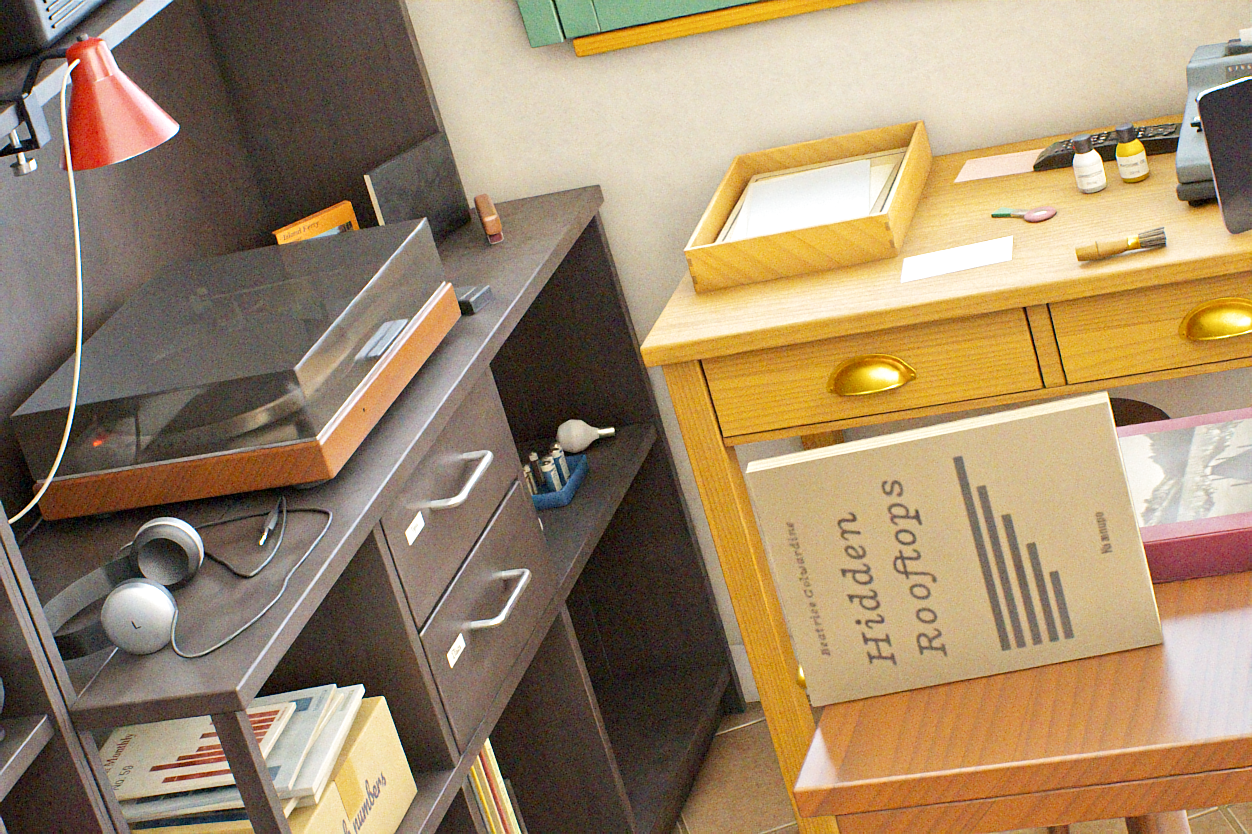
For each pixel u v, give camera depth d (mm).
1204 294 3296
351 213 3925
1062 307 3345
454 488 3387
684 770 3960
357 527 3103
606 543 4146
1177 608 1923
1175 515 1977
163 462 3231
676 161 3922
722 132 3889
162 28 3845
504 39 3907
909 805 1834
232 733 2834
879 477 1865
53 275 3502
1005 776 1808
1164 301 3312
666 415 4085
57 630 3056
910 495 1867
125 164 3703
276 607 2956
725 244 3555
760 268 3559
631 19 3816
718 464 3531
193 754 3084
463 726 3313
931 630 1903
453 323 3519
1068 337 3359
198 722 3151
